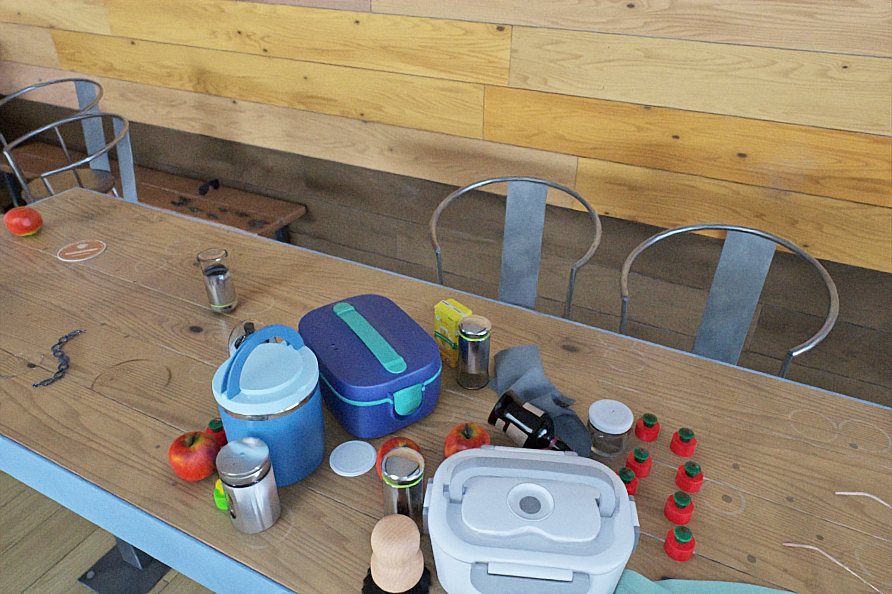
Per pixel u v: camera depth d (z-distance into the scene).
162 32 3.015
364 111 2.699
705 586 0.734
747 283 1.429
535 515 0.698
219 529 0.800
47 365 1.081
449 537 0.670
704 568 0.759
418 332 0.985
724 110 2.052
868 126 1.892
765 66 1.940
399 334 0.980
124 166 2.170
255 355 0.844
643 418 0.933
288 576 0.745
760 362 2.415
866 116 1.883
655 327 2.553
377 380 0.885
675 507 0.811
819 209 2.062
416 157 2.691
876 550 0.782
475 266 2.826
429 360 0.925
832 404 1.011
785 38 1.882
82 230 1.524
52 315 1.211
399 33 2.450
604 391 1.033
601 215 2.430
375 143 2.755
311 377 0.816
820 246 2.116
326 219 3.110
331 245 3.180
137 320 1.199
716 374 1.074
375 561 0.708
